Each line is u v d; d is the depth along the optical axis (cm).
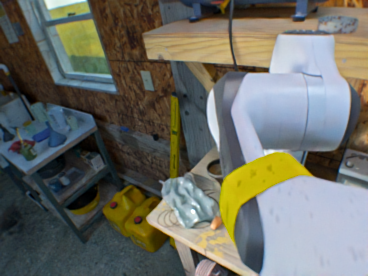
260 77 27.0
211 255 81.5
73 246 206.3
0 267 198.2
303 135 26.1
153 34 66.9
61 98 224.4
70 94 208.1
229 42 54.3
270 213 13.9
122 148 210.5
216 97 27.4
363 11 58.6
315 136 25.9
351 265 9.7
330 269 10.2
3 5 184.8
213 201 98.3
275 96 25.5
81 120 191.2
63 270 189.0
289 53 29.8
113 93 165.4
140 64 134.5
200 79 89.1
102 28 134.1
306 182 14.3
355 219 11.0
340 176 82.0
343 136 25.4
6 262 201.7
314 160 105.8
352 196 12.3
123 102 167.2
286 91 25.4
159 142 163.0
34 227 230.1
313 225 11.9
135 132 178.3
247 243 14.5
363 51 40.4
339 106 24.1
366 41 39.1
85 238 211.3
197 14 71.4
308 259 11.3
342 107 24.1
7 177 306.4
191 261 108.2
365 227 10.5
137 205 199.6
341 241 10.6
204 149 137.3
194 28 63.1
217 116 25.9
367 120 81.8
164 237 193.3
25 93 278.4
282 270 12.6
